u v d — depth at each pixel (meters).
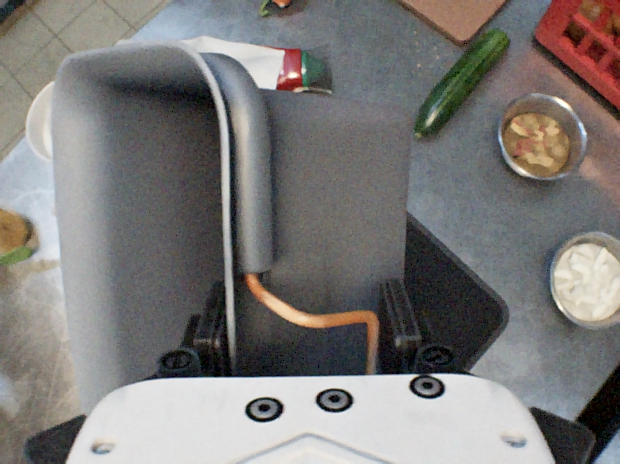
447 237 0.638
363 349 0.270
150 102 0.254
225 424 0.108
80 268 0.255
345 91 0.687
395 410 0.112
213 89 0.154
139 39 0.718
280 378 0.122
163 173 0.268
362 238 0.251
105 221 0.254
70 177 0.244
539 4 0.714
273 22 0.716
